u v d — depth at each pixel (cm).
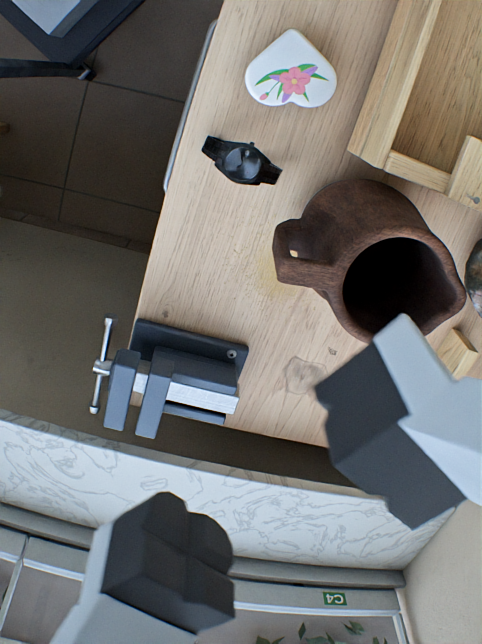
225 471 61.0
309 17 42.6
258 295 56.8
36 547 60.6
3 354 80.7
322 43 43.9
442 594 61.4
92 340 93.8
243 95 46.4
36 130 129.3
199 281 55.8
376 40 43.6
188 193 51.1
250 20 42.8
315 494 62.5
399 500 5.0
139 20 116.3
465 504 64.7
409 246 47.9
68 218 142.3
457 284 36.9
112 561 6.2
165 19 116.5
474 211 52.3
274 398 63.6
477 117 45.9
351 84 45.9
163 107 128.4
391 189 43.2
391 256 51.2
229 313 57.8
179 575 6.0
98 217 142.6
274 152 49.3
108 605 5.7
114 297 111.9
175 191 50.9
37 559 58.9
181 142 48.6
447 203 51.9
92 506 63.0
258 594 65.1
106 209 141.6
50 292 104.8
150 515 6.5
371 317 43.3
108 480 60.5
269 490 61.8
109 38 118.2
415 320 40.3
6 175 135.1
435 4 32.4
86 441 57.9
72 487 61.2
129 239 145.7
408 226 35.3
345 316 38.8
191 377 53.9
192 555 6.7
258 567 68.5
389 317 42.9
